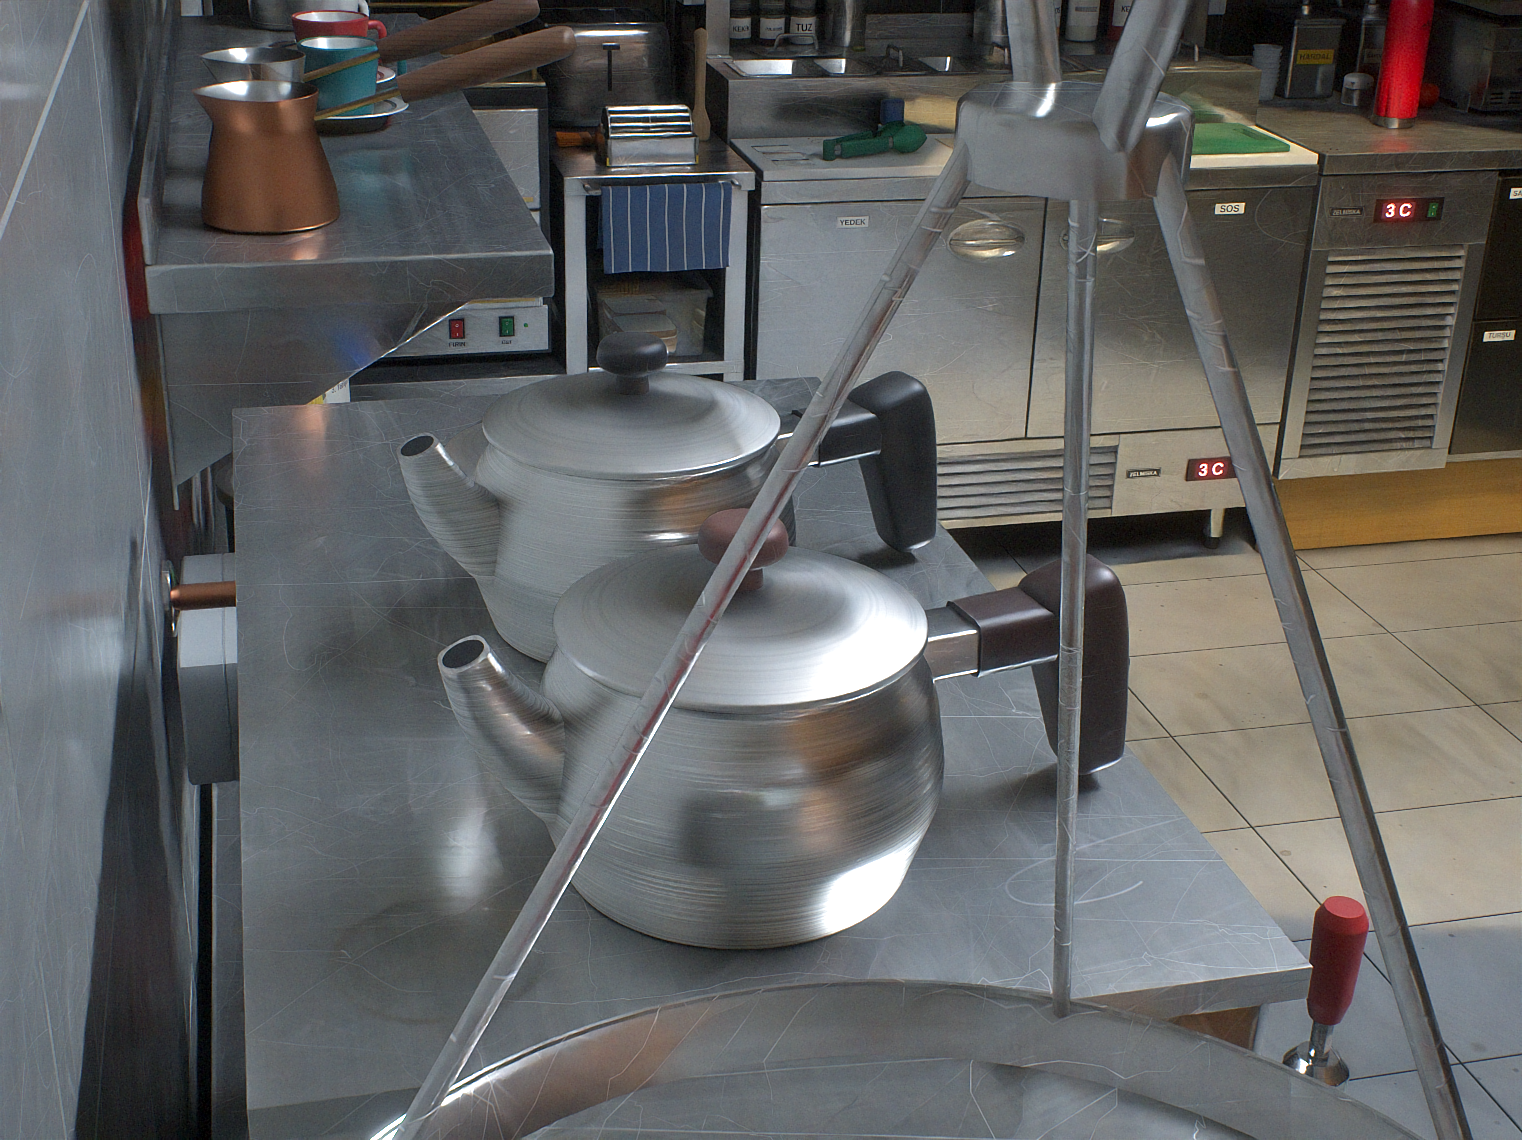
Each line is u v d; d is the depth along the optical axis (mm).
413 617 814
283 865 644
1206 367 261
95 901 733
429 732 727
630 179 3471
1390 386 4052
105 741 817
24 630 595
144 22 1595
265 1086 544
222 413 1275
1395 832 3176
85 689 755
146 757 1030
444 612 819
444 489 745
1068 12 4212
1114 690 683
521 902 628
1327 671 262
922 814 613
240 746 714
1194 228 259
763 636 592
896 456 845
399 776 697
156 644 1172
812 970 599
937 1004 504
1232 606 3943
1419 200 3871
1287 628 262
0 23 650
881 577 650
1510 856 3119
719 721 578
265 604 822
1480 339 4038
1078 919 628
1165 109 261
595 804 291
